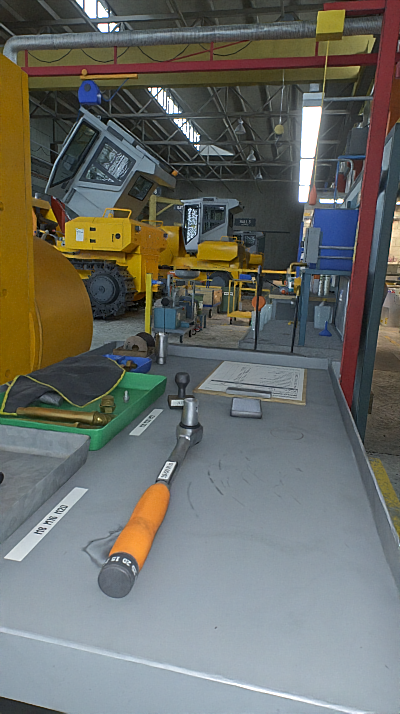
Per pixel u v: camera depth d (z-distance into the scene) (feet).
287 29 26.294
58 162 26.116
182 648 1.010
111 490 1.680
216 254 47.972
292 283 15.203
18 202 4.021
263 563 1.310
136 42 28.279
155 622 1.078
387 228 8.886
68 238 27.764
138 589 1.182
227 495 1.685
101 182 28.226
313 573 1.279
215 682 0.831
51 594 1.151
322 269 10.276
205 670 0.959
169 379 3.318
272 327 12.648
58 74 29.718
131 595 1.160
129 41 28.288
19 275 4.128
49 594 1.151
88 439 1.849
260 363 4.014
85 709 0.908
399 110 33.759
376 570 1.307
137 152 27.336
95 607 1.115
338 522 1.543
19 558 1.276
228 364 3.852
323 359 3.895
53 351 4.772
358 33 25.863
